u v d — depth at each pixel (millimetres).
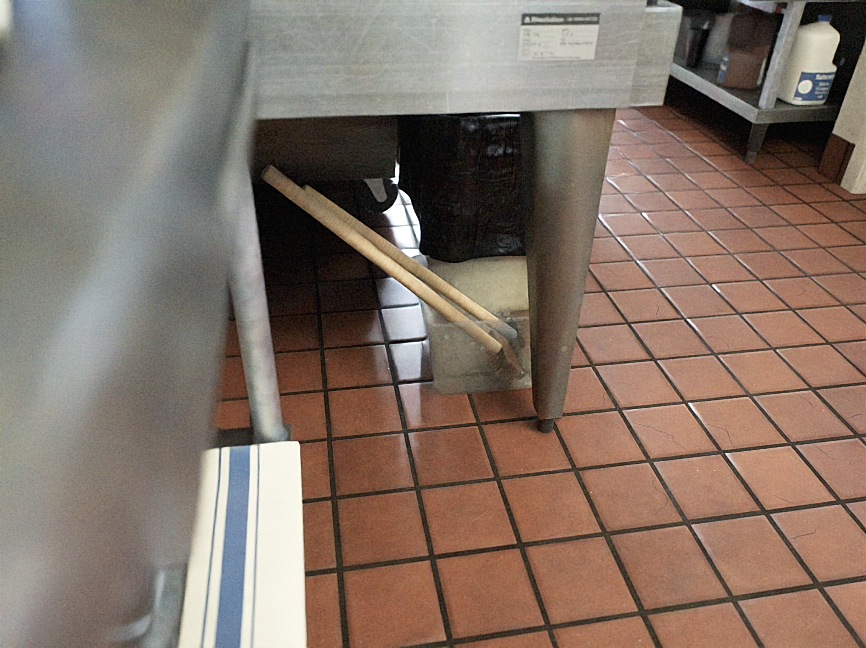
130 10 316
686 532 1200
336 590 1090
